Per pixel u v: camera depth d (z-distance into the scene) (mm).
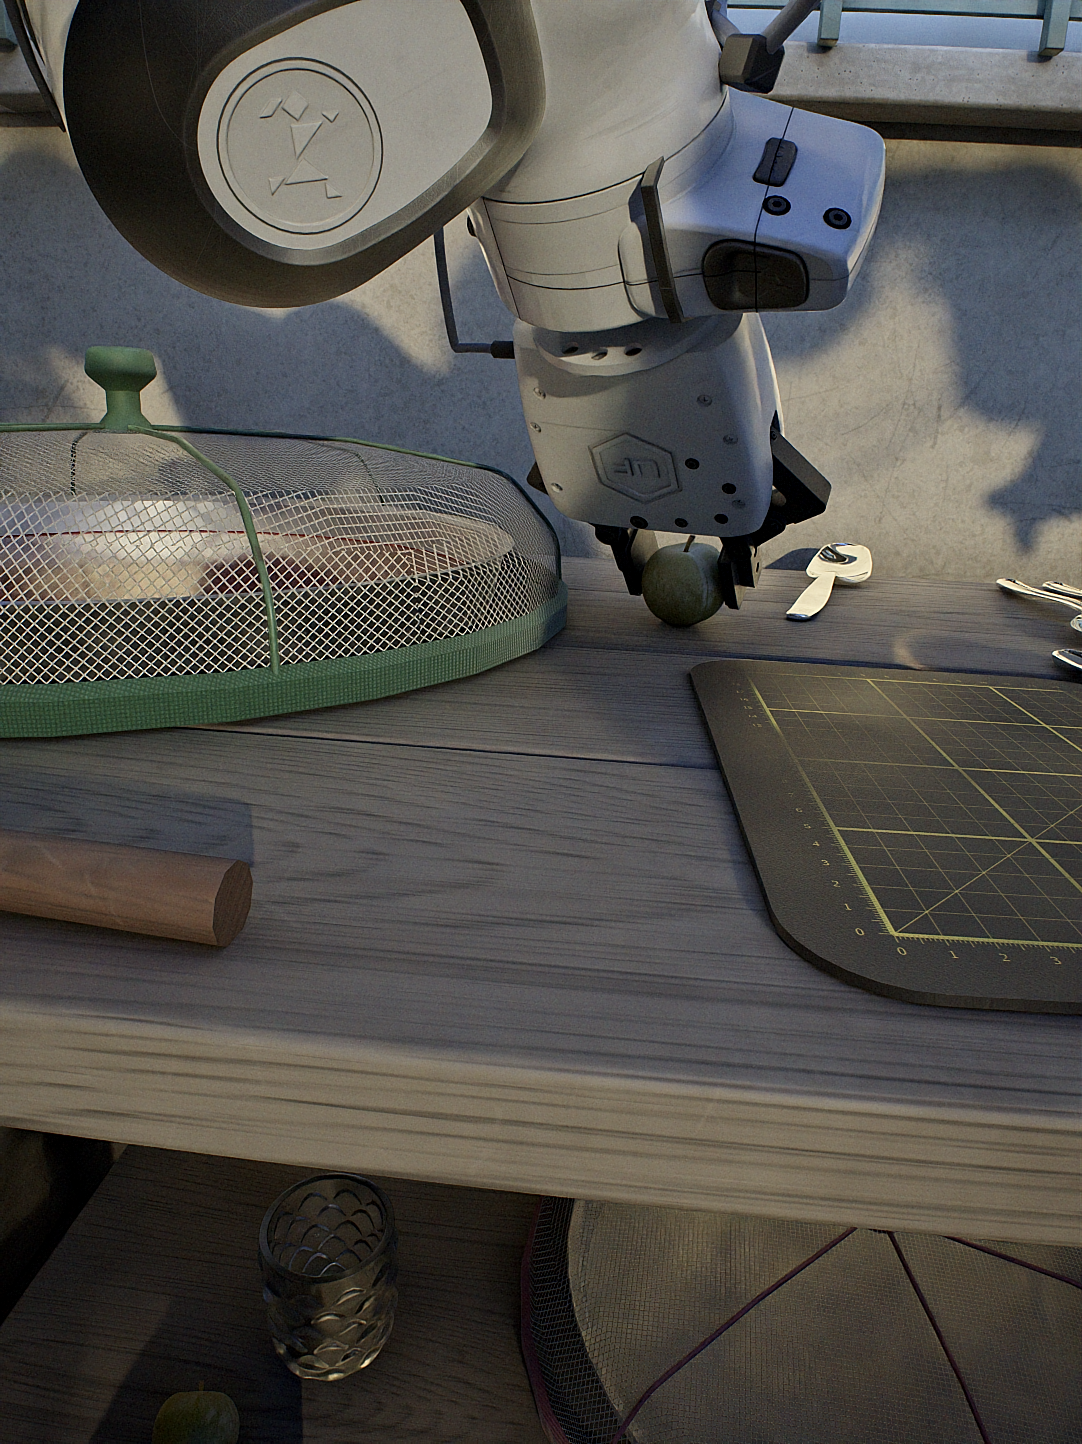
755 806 236
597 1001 158
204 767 253
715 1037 150
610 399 337
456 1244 625
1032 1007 159
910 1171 141
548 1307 534
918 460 663
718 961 172
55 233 671
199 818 221
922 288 627
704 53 243
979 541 677
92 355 420
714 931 182
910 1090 140
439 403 684
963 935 179
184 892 163
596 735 296
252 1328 557
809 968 171
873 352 643
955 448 658
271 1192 659
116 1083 151
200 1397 474
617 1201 149
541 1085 142
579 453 371
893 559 687
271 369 688
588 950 174
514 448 689
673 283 269
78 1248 604
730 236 256
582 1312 544
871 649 431
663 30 227
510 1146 147
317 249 217
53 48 194
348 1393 522
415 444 695
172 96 183
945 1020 157
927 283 625
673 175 253
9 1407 500
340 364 682
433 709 314
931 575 688
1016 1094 139
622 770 265
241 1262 602
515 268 282
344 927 178
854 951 172
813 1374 540
